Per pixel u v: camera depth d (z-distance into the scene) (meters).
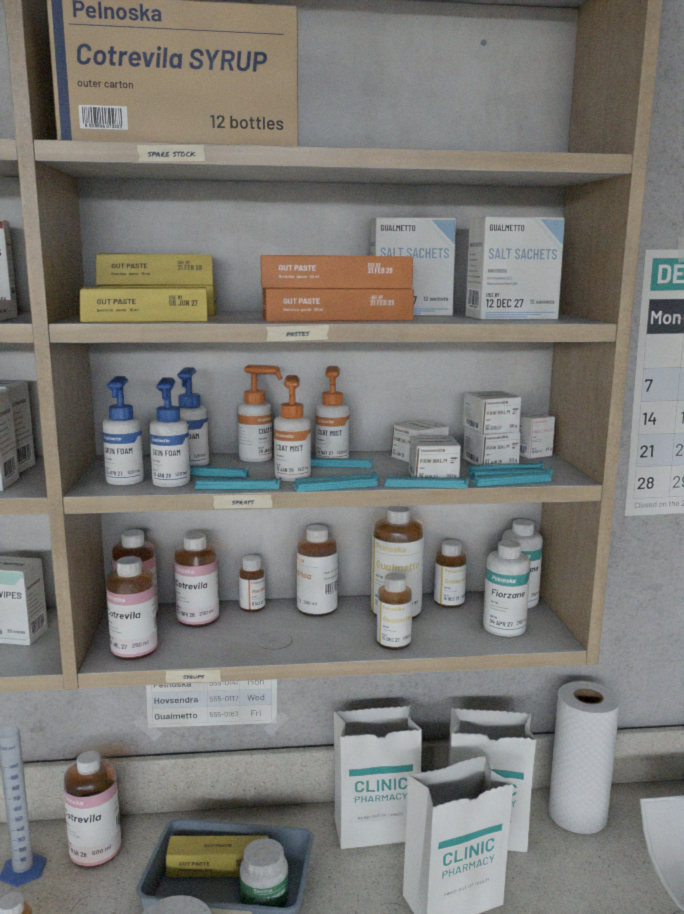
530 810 1.333
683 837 1.159
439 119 1.111
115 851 1.217
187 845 1.188
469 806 1.069
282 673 1.063
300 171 0.963
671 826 1.170
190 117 0.901
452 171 0.945
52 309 0.940
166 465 1.008
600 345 1.044
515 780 1.214
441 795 1.137
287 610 1.221
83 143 0.878
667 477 1.288
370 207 1.130
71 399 1.026
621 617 1.347
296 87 0.909
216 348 1.155
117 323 0.933
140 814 1.315
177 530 1.217
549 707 1.376
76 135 0.889
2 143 0.869
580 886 1.174
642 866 1.213
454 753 1.213
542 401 1.229
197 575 1.141
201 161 0.895
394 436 1.171
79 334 0.927
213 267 1.127
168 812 1.320
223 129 0.909
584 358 1.096
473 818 1.079
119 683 1.042
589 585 1.093
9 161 0.887
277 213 1.118
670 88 1.142
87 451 1.115
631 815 1.324
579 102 1.098
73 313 1.046
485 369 1.206
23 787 1.156
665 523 1.312
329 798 1.345
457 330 0.974
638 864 1.217
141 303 0.954
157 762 1.293
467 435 1.158
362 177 1.030
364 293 1.003
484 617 1.163
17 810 1.154
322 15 1.062
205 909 0.913
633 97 0.941
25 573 1.084
